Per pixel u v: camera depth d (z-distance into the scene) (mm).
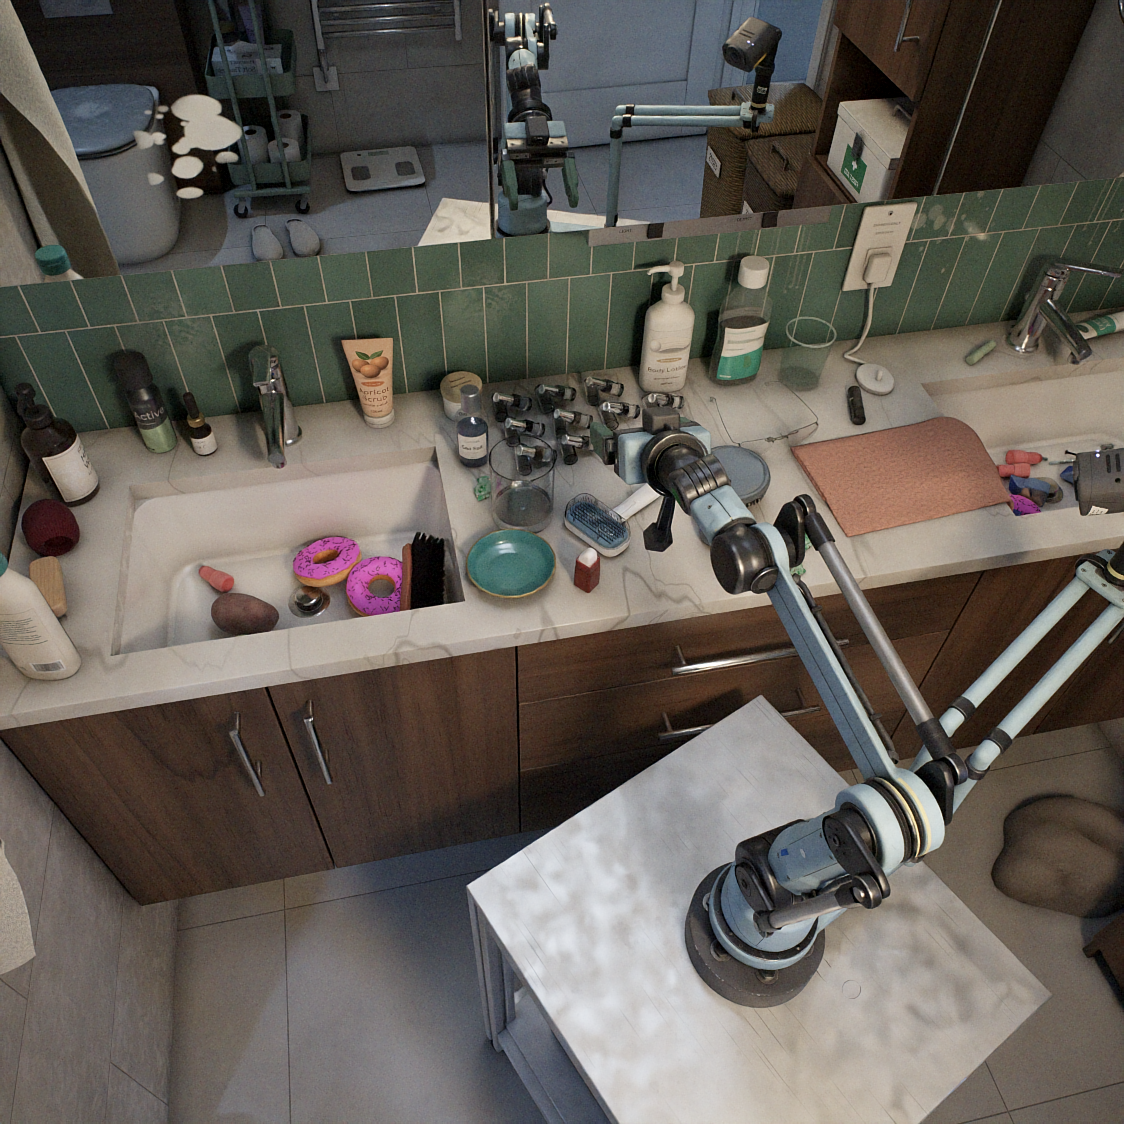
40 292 1272
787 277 1511
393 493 1493
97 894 1440
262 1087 1640
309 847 1565
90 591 1250
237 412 1484
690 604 1253
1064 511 1376
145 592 1361
